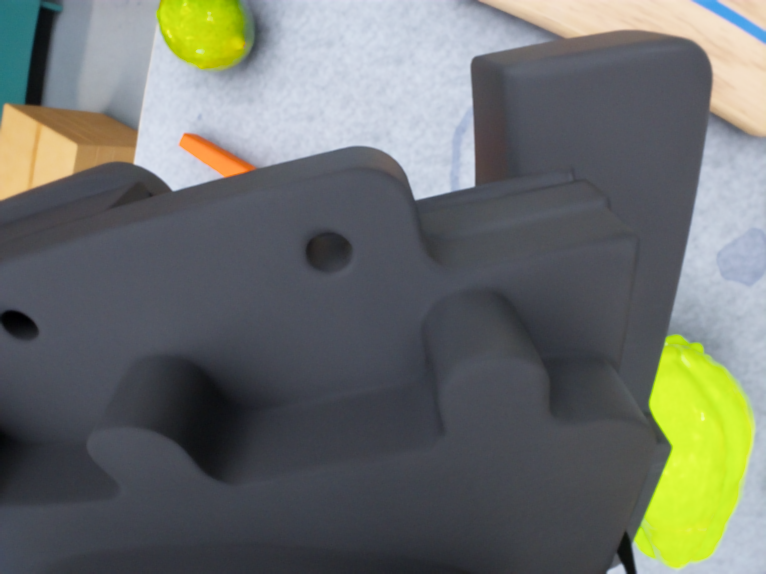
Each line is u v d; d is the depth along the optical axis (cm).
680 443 18.4
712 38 18.4
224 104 29.9
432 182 26.8
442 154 26.3
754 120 18.9
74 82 141.6
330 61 26.9
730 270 22.8
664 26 19.0
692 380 18.7
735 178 21.7
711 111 20.4
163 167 32.7
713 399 18.6
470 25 24.0
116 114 138.8
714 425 18.0
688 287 23.7
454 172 26.3
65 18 136.9
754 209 21.7
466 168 26.0
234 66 26.9
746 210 21.8
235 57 25.6
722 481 18.7
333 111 27.7
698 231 22.9
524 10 21.3
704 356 19.6
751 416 19.1
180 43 24.1
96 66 137.1
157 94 31.3
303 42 27.2
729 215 22.2
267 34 27.7
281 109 28.7
